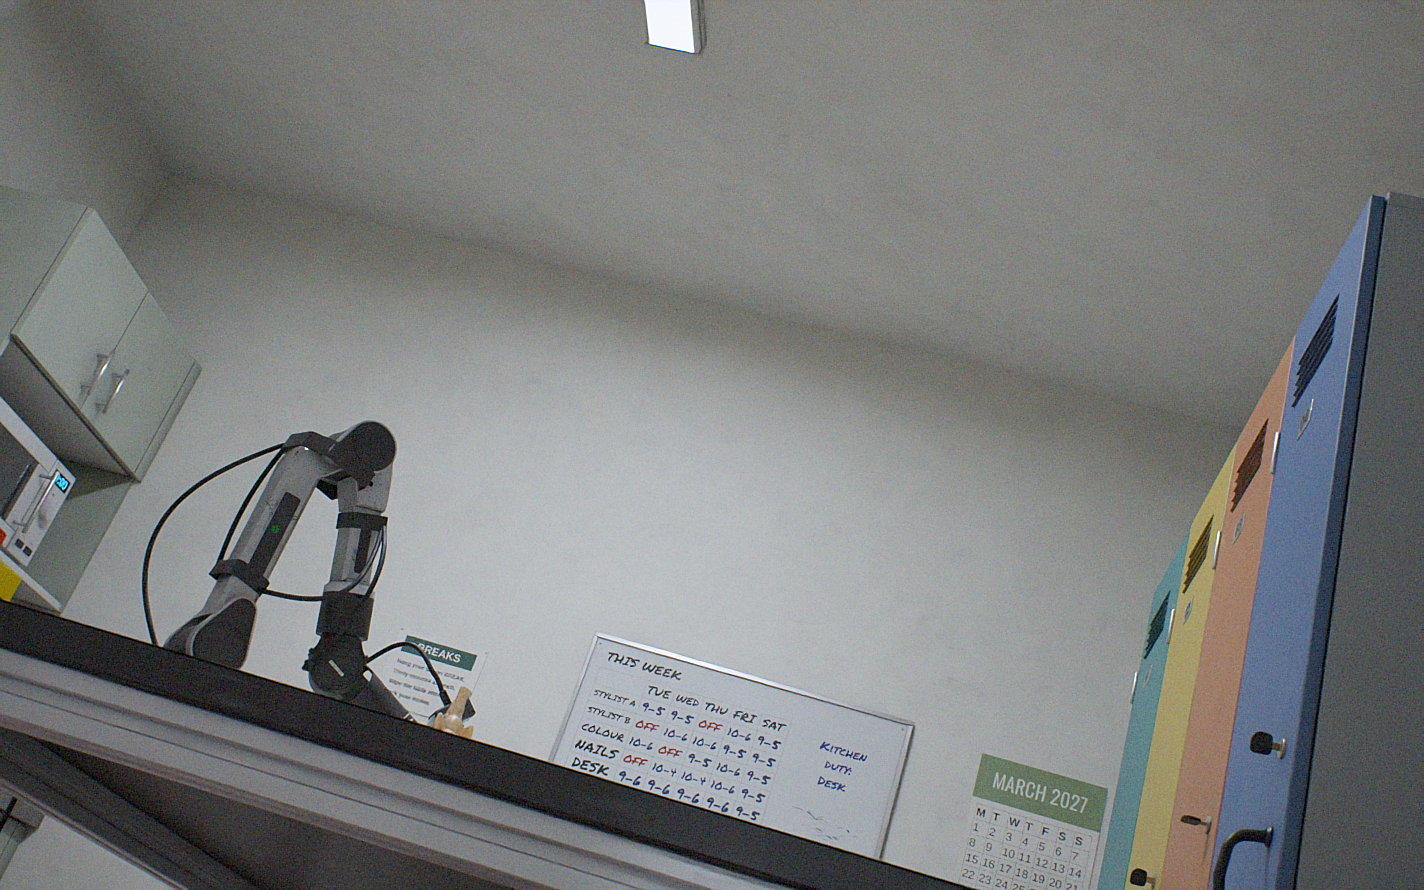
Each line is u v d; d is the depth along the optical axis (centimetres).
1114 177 331.6
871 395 410.8
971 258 372.8
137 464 404.8
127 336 385.6
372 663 381.0
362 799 100.2
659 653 376.9
